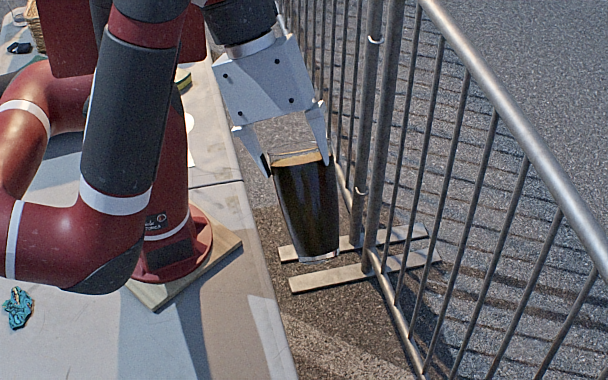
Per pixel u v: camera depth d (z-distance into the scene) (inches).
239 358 47.69
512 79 118.15
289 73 32.98
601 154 105.27
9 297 50.58
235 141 106.15
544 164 41.18
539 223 95.14
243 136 35.78
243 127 35.40
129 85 28.33
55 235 32.88
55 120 44.47
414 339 82.34
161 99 29.38
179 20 27.75
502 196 98.72
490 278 52.79
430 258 65.48
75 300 50.69
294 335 82.77
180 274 51.51
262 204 97.35
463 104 52.38
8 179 35.65
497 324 83.61
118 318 49.72
